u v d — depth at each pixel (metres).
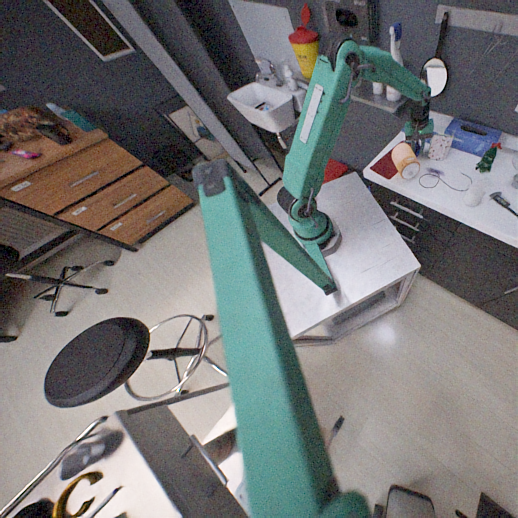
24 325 1.401
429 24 0.709
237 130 1.693
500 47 0.655
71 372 0.721
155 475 0.427
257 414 0.092
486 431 1.075
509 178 0.772
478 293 1.129
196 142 2.048
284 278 0.653
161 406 0.567
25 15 1.186
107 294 1.500
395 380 1.196
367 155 1.434
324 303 0.610
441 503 0.952
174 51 1.233
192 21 1.116
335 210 0.790
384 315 1.383
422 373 1.211
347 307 0.614
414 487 0.979
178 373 0.988
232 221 0.148
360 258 0.683
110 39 1.444
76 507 0.406
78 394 0.691
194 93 1.277
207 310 1.426
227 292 0.121
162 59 1.166
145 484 0.420
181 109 1.881
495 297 1.053
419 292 1.457
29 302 1.482
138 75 1.627
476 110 0.833
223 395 1.178
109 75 1.516
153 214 1.645
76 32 1.327
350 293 0.624
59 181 1.198
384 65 0.411
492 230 0.664
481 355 1.251
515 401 1.135
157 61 1.226
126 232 1.558
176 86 1.352
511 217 0.680
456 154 0.849
